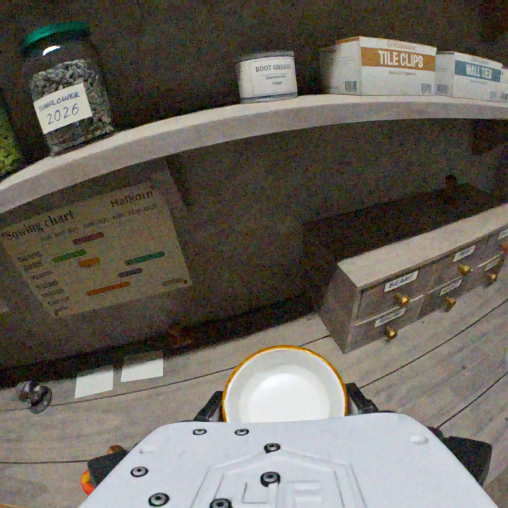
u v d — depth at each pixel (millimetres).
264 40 356
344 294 451
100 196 423
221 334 613
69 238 444
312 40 370
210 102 394
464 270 454
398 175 574
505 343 432
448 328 509
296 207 548
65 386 514
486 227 457
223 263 575
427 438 57
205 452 65
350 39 249
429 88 295
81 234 447
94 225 447
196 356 568
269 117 209
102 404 476
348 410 126
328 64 309
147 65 335
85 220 436
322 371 148
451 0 348
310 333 580
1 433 392
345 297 450
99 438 411
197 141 205
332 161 511
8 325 498
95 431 423
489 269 550
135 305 572
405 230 492
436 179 616
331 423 77
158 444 70
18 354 553
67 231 435
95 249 472
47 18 242
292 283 666
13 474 319
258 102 293
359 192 570
